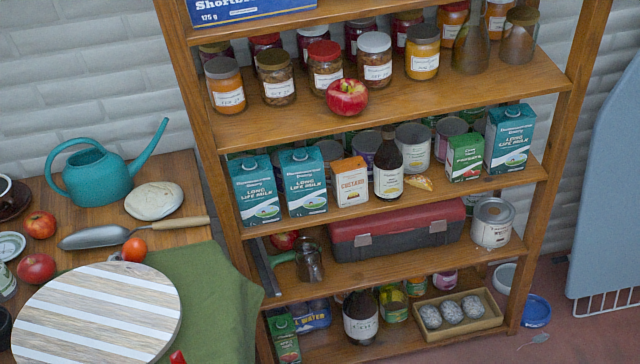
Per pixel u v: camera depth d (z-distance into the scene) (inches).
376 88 60.85
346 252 76.87
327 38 60.66
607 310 95.41
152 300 54.74
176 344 54.92
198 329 55.80
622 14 71.15
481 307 91.76
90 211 65.77
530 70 61.49
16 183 67.96
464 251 78.93
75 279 56.64
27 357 51.76
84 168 62.99
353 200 66.57
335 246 75.64
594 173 76.73
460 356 91.77
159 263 60.79
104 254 61.93
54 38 58.89
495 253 78.52
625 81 69.35
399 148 67.76
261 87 58.66
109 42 60.37
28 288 59.71
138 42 61.01
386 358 92.07
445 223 75.96
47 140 66.69
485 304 94.30
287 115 58.84
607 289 91.06
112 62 61.83
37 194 67.77
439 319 91.20
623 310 95.62
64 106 64.34
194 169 69.15
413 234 76.76
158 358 51.76
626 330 93.43
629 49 75.24
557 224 97.59
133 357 51.23
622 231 84.14
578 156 87.15
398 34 61.96
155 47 61.65
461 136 65.83
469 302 92.40
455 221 76.50
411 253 79.10
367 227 74.20
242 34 48.58
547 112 79.66
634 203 81.32
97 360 51.23
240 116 59.06
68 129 66.40
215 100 57.85
